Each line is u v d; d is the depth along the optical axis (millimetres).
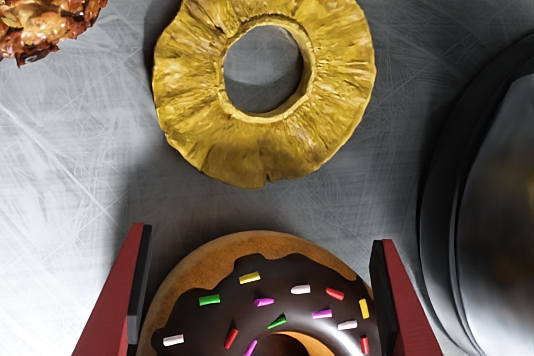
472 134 310
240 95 293
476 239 303
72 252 281
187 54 276
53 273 280
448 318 333
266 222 307
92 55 270
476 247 304
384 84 314
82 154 275
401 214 330
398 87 317
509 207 288
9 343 279
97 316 175
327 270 283
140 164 284
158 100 274
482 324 314
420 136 326
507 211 289
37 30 244
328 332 285
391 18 310
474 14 324
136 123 280
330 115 302
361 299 288
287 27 287
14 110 263
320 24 292
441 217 317
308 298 277
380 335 189
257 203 304
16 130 265
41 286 279
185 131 281
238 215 302
